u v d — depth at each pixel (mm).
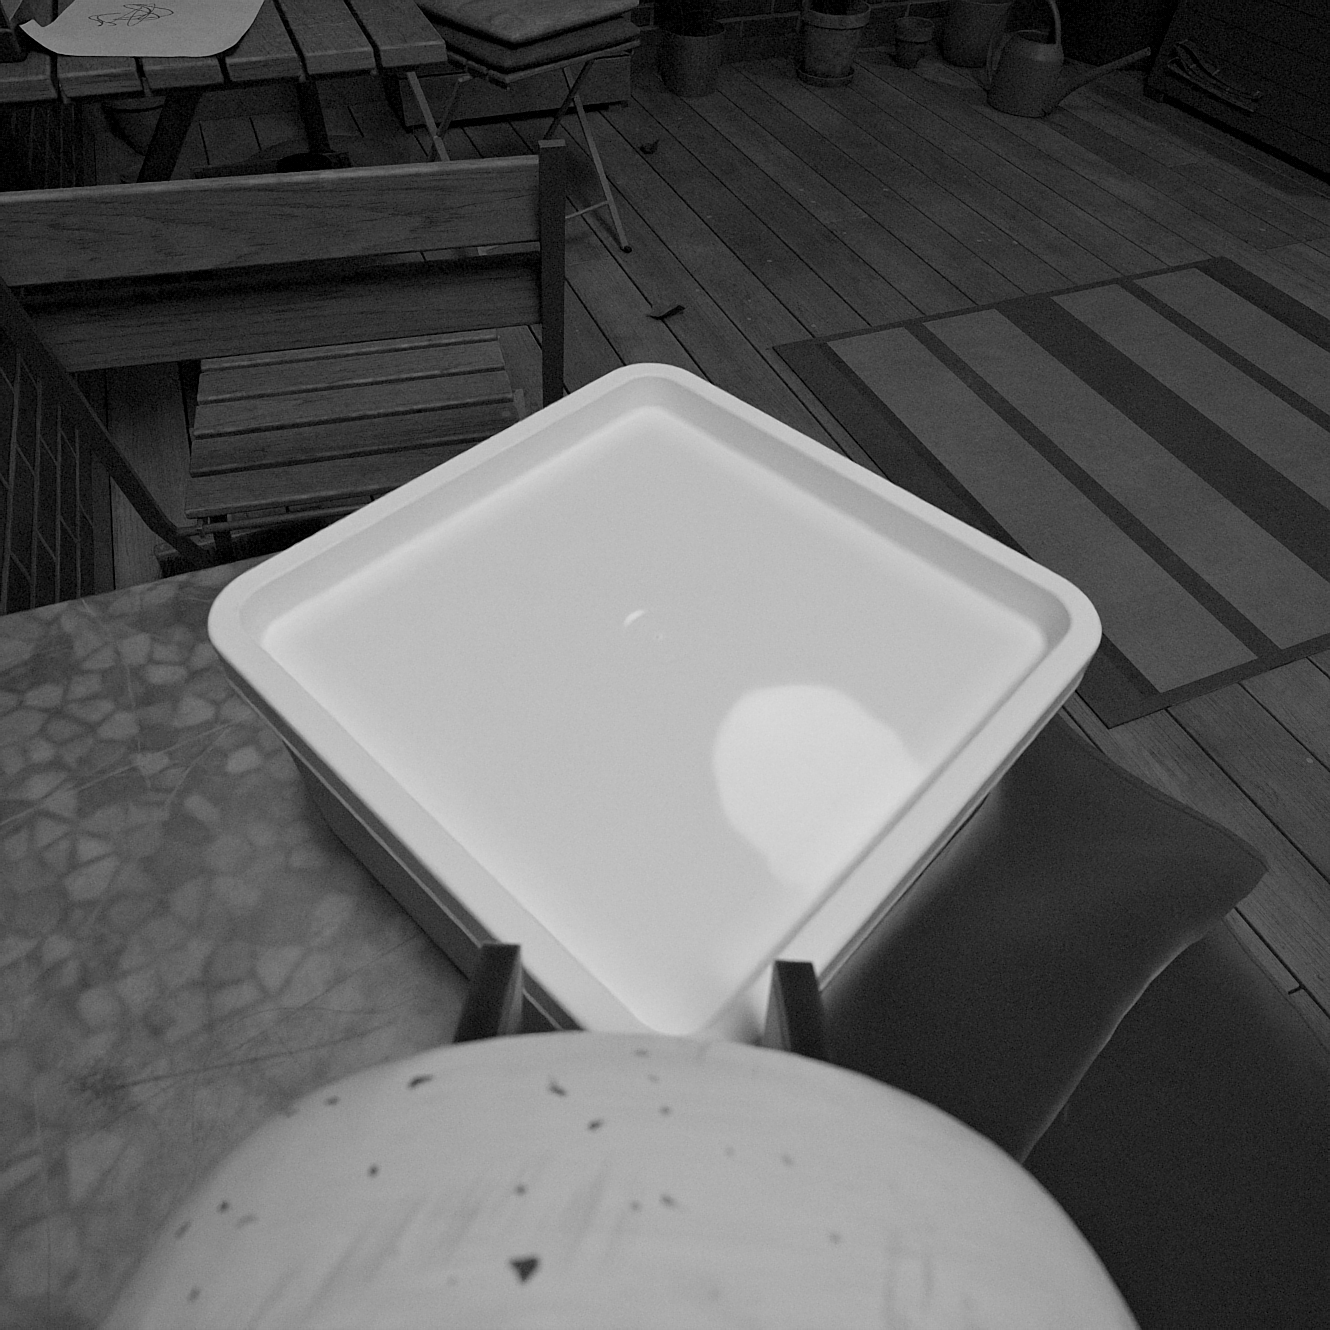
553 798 140
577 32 1747
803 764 145
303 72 1001
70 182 2083
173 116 1365
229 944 191
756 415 192
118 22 988
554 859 134
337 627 162
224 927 194
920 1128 62
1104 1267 157
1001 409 1842
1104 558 1566
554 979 114
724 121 2796
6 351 1281
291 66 954
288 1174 57
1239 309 2129
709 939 126
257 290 687
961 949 188
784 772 144
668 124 2767
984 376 1918
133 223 613
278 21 1012
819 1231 51
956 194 2504
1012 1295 52
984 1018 176
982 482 1690
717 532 179
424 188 641
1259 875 204
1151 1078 177
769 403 1841
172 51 936
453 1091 60
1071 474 1713
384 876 182
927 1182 57
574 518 181
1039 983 180
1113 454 1756
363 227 651
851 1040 172
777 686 155
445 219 660
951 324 2050
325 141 2328
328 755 135
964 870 201
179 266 641
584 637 160
